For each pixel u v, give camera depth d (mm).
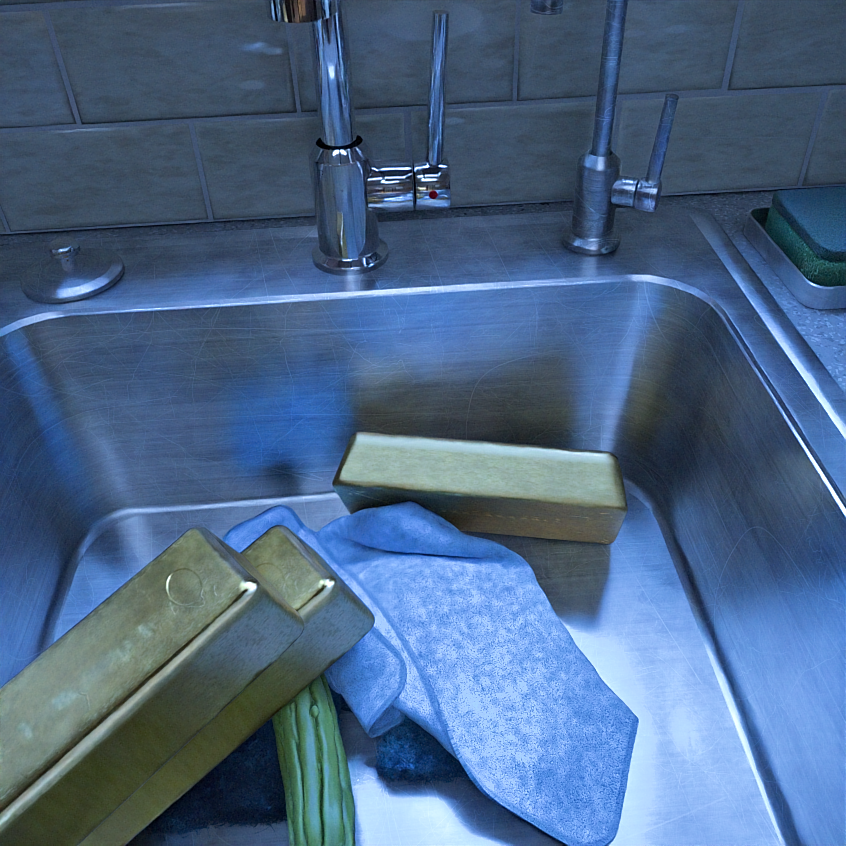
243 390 572
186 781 423
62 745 367
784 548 435
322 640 441
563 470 527
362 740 481
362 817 447
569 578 568
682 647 523
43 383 545
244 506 628
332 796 401
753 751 468
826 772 398
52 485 571
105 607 422
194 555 426
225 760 469
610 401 601
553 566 576
